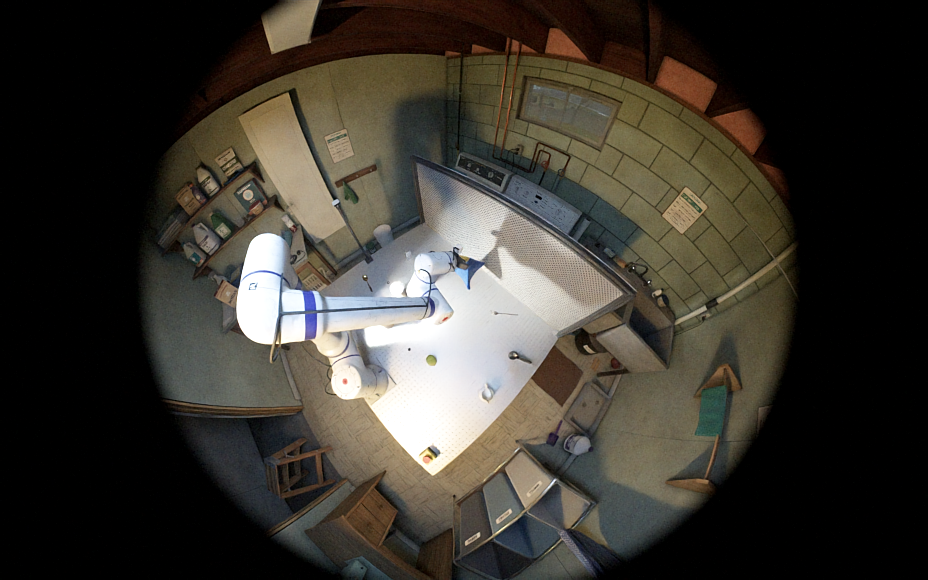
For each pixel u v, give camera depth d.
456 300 1.127
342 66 0.611
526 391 1.388
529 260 0.855
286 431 0.841
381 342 0.939
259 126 0.453
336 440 0.955
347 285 1.129
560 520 0.354
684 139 0.394
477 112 1.355
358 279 1.163
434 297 0.669
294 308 0.234
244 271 0.189
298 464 0.605
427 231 1.461
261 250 0.229
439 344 0.965
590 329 1.197
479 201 0.856
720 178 0.312
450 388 0.831
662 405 0.640
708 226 0.502
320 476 0.618
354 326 0.365
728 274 0.445
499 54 0.796
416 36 0.594
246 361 0.728
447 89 1.337
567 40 0.455
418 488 0.820
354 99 0.900
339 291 1.096
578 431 1.127
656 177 0.677
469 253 1.260
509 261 0.981
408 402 0.769
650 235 0.912
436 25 0.431
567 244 0.609
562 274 0.741
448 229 1.269
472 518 0.494
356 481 0.754
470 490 0.842
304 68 0.459
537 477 0.604
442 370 0.884
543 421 1.219
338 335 0.585
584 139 0.937
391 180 1.803
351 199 1.520
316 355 1.386
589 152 0.948
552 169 1.266
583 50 0.385
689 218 0.603
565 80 0.687
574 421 1.162
